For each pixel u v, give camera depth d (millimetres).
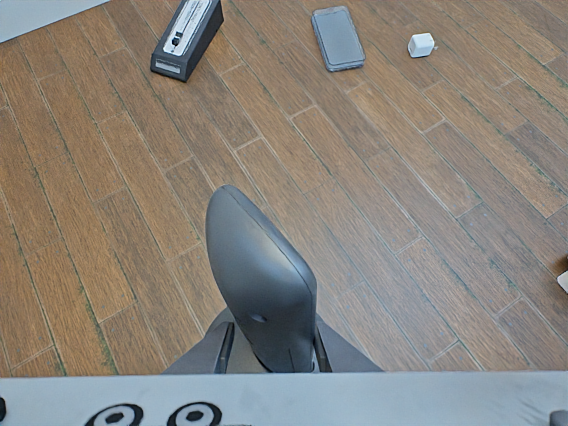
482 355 467
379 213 545
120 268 515
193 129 608
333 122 612
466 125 607
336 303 493
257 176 572
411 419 55
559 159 580
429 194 557
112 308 493
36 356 470
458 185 563
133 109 625
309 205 551
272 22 706
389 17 709
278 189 562
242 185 566
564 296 495
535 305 491
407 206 550
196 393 61
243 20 708
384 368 461
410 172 573
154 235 534
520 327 480
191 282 506
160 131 607
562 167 574
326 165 579
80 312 491
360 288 501
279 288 95
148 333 480
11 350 473
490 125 607
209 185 566
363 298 496
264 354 162
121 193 561
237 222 102
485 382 65
